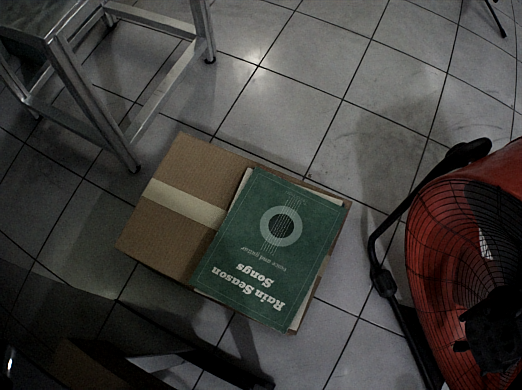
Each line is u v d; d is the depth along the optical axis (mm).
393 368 978
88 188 1194
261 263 796
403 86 1308
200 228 861
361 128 1249
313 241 811
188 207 879
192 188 896
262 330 1032
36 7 655
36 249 1121
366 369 982
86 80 792
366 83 1313
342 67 1339
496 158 579
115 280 1087
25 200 1183
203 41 1217
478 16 1458
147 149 1238
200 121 1270
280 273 788
